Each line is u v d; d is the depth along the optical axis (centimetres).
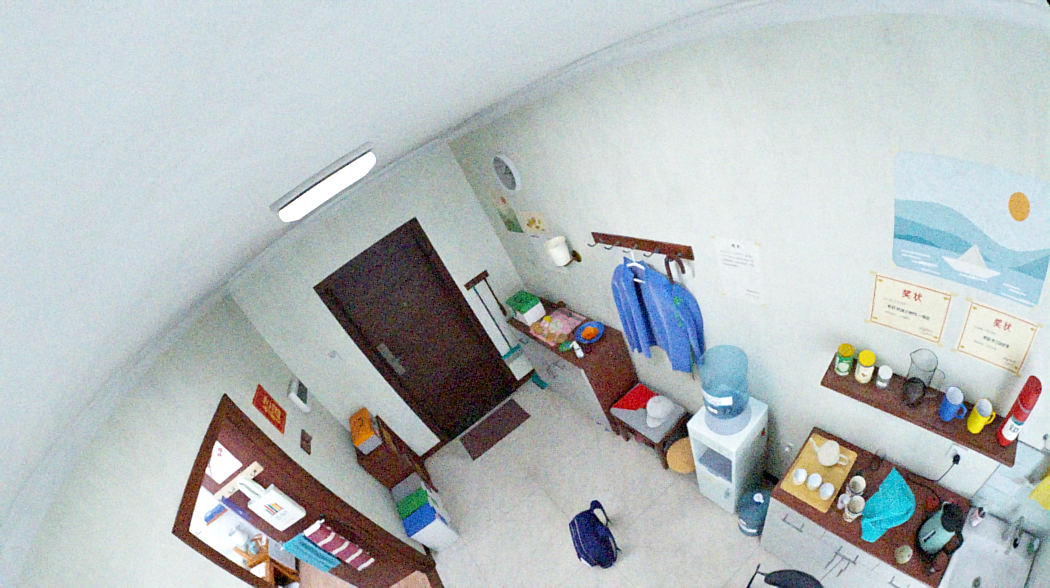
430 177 297.2
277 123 22.6
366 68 23.7
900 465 90.0
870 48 44.0
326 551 198.6
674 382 232.2
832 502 100.0
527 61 67.8
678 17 73.8
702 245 141.9
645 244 171.7
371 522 212.2
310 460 203.4
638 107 123.0
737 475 156.5
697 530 190.3
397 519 259.8
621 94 124.9
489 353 379.0
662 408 227.1
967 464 54.4
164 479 77.4
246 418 160.0
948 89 30.9
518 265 344.2
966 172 36.8
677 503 213.4
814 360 118.4
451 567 240.4
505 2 23.3
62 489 30.4
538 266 305.9
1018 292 29.8
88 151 6.2
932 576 43.9
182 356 132.9
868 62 47.0
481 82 69.7
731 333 157.0
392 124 63.5
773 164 92.1
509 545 241.2
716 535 180.7
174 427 99.9
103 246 13.4
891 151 55.3
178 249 32.6
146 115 8.3
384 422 325.2
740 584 146.5
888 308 77.9
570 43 64.6
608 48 105.7
